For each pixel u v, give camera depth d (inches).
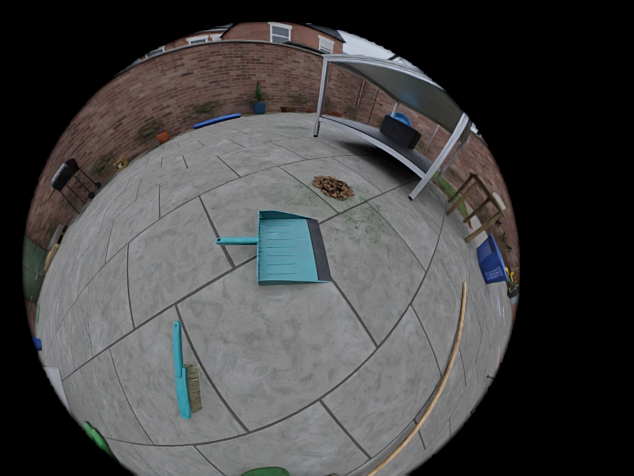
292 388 10.68
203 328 13.22
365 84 49.04
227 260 16.38
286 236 17.36
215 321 13.56
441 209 24.06
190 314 13.79
